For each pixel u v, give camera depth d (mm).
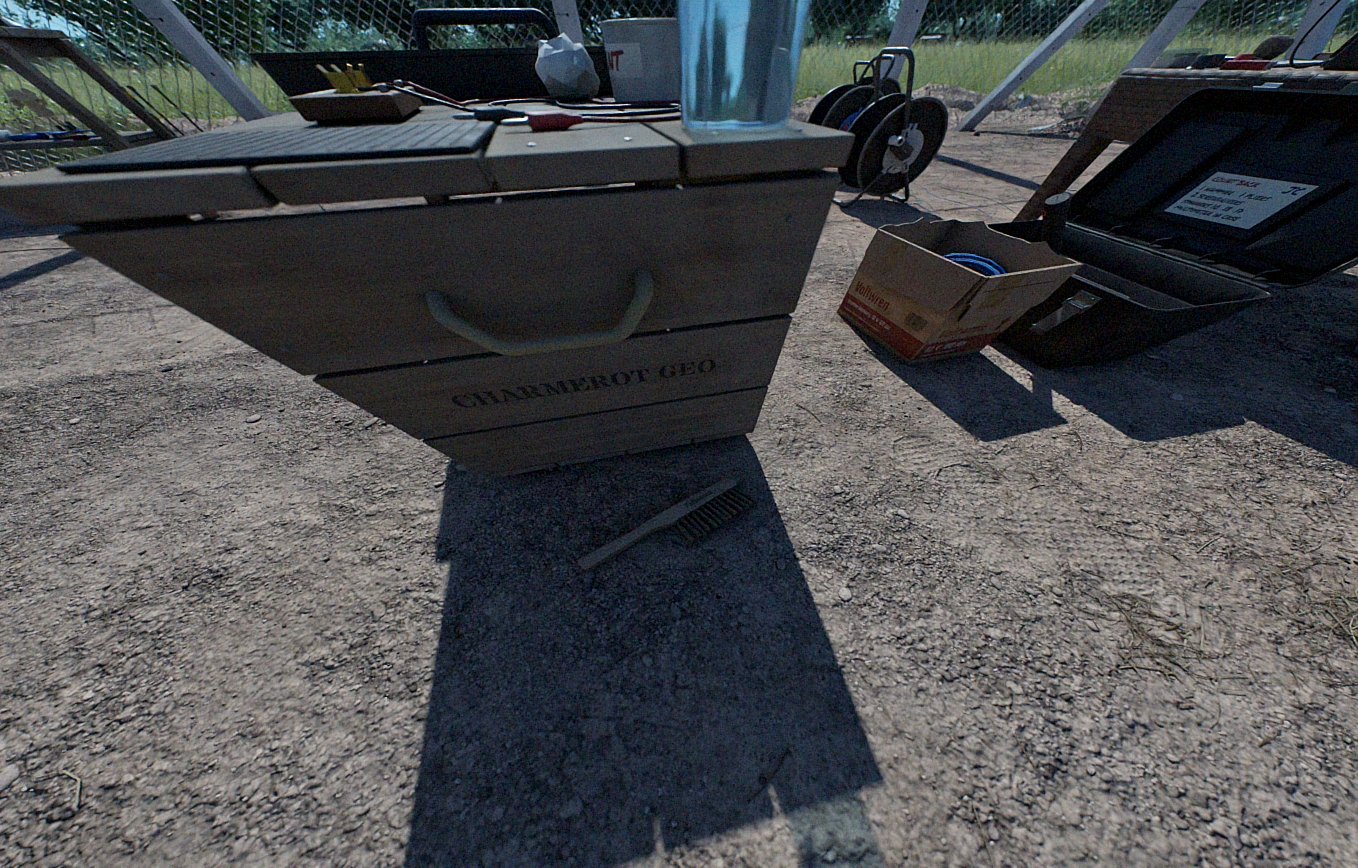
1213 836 287
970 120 2635
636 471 547
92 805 310
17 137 1553
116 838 296
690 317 299
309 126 262
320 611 416
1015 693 351
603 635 393
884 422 610
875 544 458
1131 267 692
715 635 392
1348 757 317
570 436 444
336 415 646
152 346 814
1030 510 489
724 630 395
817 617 401
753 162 199
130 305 957
